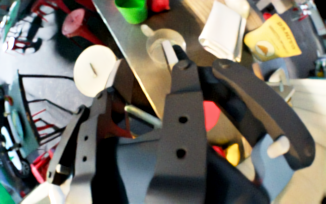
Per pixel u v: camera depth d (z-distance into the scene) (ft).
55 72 4.180
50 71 4.221
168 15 0.972
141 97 3.834
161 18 0.991
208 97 0.169
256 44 0.696
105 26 3.534
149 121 3.424
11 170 4.111
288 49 0.367
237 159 0.914
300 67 2.039
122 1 0.816
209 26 0.714
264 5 1.444
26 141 2.083
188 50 1.023
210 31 0.708
